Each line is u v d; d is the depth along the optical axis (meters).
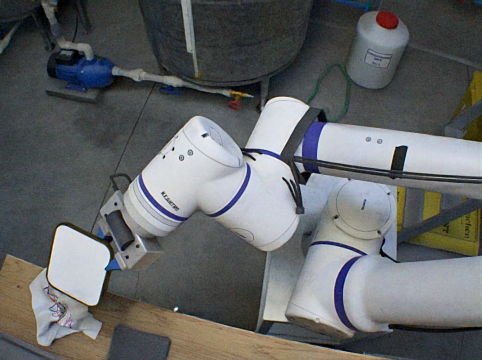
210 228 1.913
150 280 1.797
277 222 0.649
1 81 2.273
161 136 2.117
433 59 2.429
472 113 1.513
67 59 1.988
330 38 2.457
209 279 1.810
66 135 2.108
